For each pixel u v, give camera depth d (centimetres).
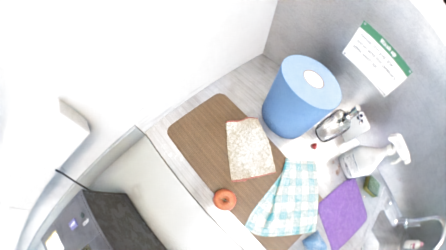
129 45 23.1
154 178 42.2
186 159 44.4
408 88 19.7
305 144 47.8
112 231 21.4
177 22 26.6
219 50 44.0
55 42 10.8
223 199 34.7
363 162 34.2
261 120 50.6
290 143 47.8
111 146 38.1
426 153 18.2
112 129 35.3
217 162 44.4
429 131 15.7
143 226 33.5
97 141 33.3
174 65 36.4
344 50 33.5
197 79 48.1
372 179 39.4
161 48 29.4
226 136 47.6
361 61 30.6
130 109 36.0
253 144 45.0
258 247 35.3
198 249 34.8
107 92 26.8
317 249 32.3
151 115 44.6
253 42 52.7
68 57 14.7
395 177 35.3
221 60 48.9
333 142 48.4
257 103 53.2
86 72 19.7
